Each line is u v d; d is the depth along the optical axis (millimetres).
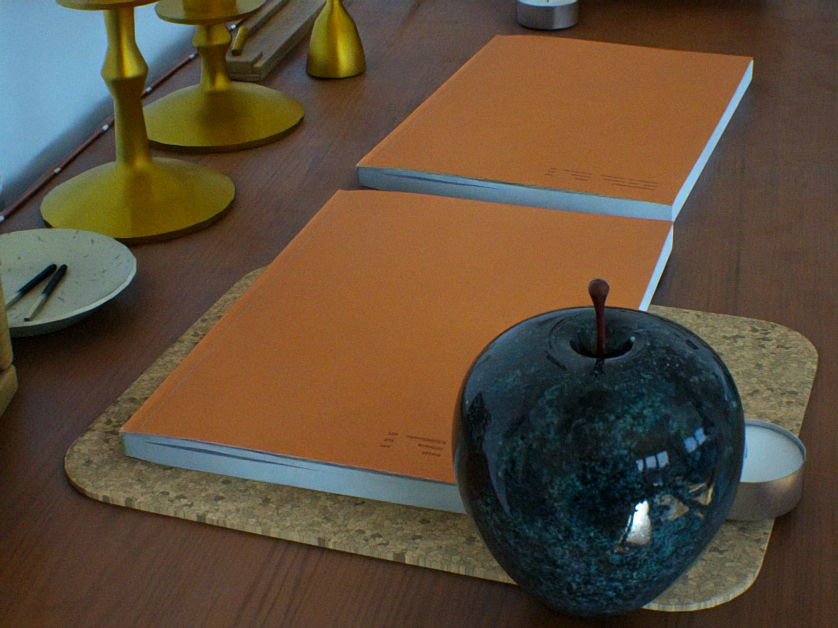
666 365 404
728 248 663
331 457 499
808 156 754
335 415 522
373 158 733
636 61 850
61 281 640
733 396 412
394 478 492
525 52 865
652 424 391
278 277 617
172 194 697
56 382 576
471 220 658
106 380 576
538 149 737
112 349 597
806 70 869
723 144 770
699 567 462
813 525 483
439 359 555
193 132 779
